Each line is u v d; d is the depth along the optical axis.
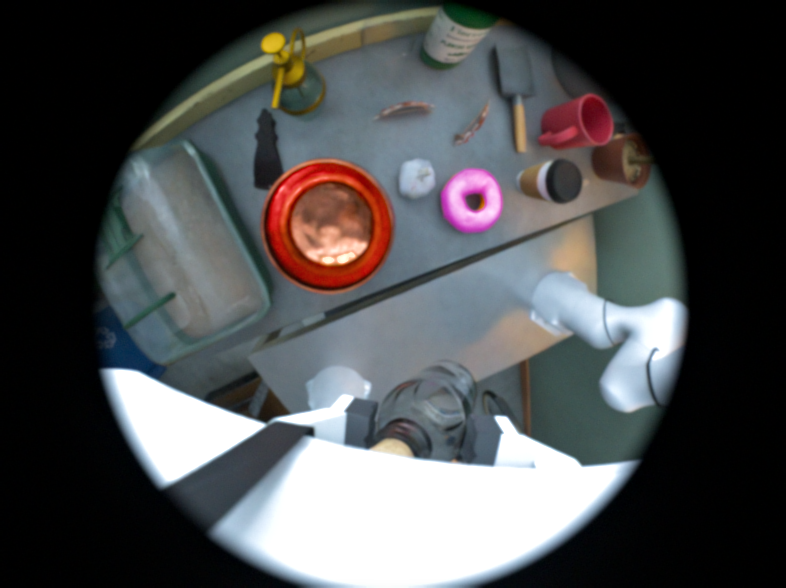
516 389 1.730
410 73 0.312
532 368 1.471
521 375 1.666
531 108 0.345
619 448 0.748
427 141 0.354
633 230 0.514
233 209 0.340
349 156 0.350
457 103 0.335
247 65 0.241
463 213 0.366
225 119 0.302
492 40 0.295
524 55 0.292
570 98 0.339
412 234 0.406
